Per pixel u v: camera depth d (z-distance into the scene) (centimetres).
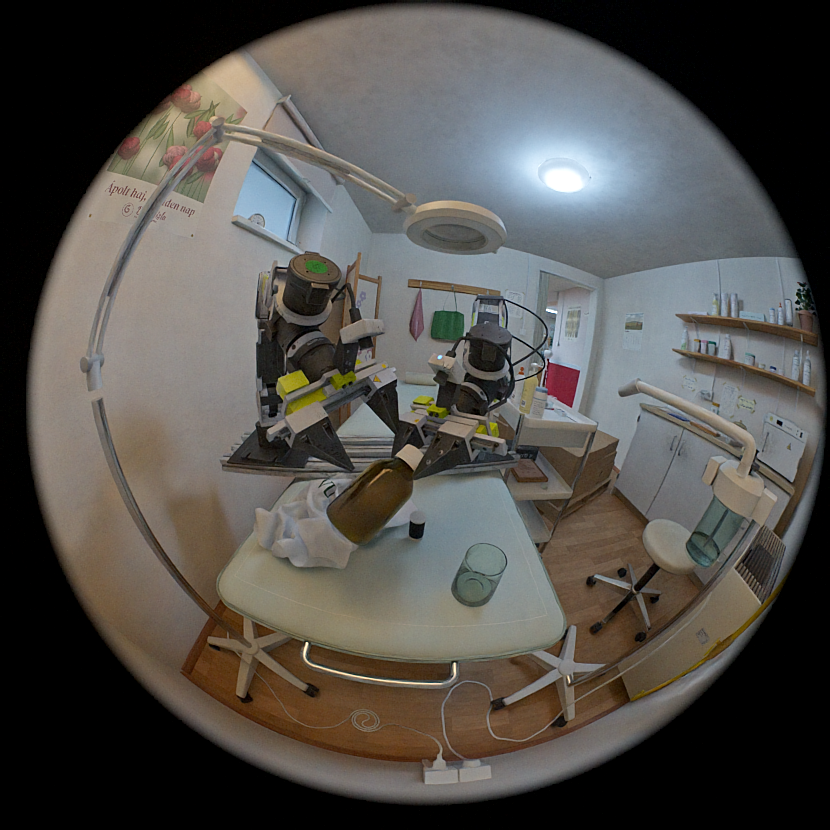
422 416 33.2
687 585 50.7
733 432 15.3
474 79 28.5
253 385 87.7
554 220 137.4
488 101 40.8
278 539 31.5
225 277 57.3
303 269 19.7
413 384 179.9
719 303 70.3
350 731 18.7
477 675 45.5
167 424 42.1
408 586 31.2
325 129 58.5
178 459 46.1
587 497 146.9
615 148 40.5
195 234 36.3
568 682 28.9
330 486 40.2
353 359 26.4
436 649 21.2
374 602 27.2
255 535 34.0
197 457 55.2
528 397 89.0
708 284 77.3
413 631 23.3
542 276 229.5
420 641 22.1
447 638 22.6
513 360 257.7
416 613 26.2
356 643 20.8
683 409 27.9
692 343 107.5
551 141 56.5
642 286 160.3
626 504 141.6
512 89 30.0
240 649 30.4
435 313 237.8
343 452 24.1
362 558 35.4
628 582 66.7
